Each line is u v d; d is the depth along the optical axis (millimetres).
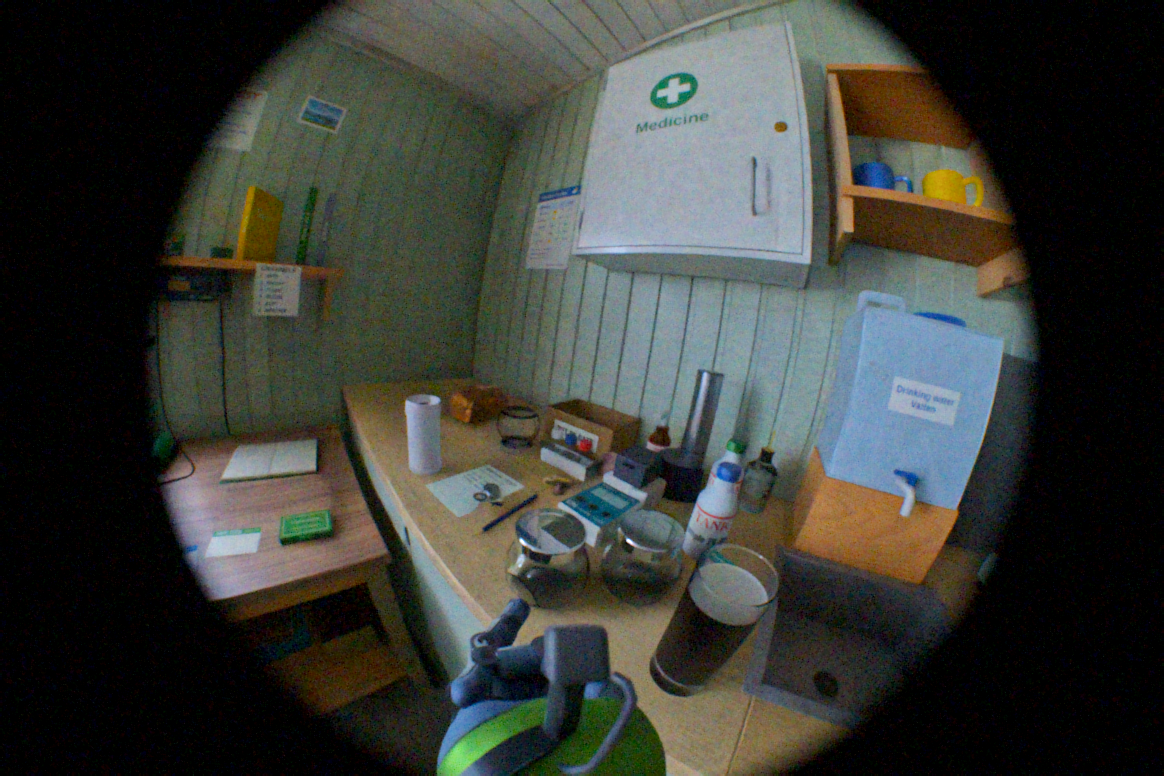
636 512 324
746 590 168
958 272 289
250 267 378
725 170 428
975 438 197
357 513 453
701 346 660
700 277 652
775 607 251
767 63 334
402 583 570
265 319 555
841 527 322
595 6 512
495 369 1149
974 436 198
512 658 102
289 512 365
